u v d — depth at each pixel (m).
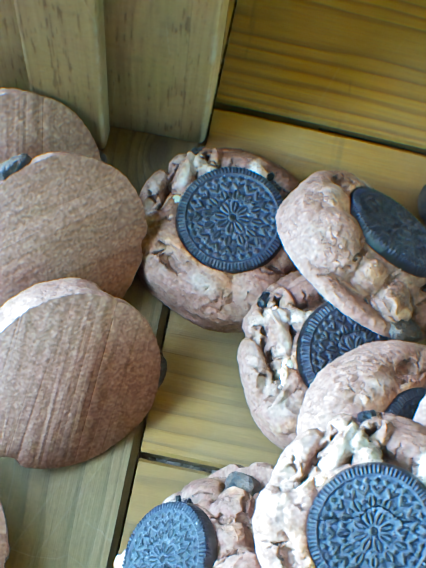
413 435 0.444
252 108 0.560
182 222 0.525
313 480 0.443
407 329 0.494
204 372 0.544
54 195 0.494
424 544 0.428
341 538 0.435
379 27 0.565
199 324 0.543
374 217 0.496
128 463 0.538
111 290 0.529
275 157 0.557
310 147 0.557
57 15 0.428
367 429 0.447
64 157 0.487
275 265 0.529
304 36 0.564
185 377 0.544
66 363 0.499
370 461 0.437
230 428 0.541
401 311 0.492
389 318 0.493
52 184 0.491
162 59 0.475
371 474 0.431
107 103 0.521
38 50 0.461
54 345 0.491
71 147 0.517
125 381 0.515
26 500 0.536
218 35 0.448
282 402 0.506
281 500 0.444
